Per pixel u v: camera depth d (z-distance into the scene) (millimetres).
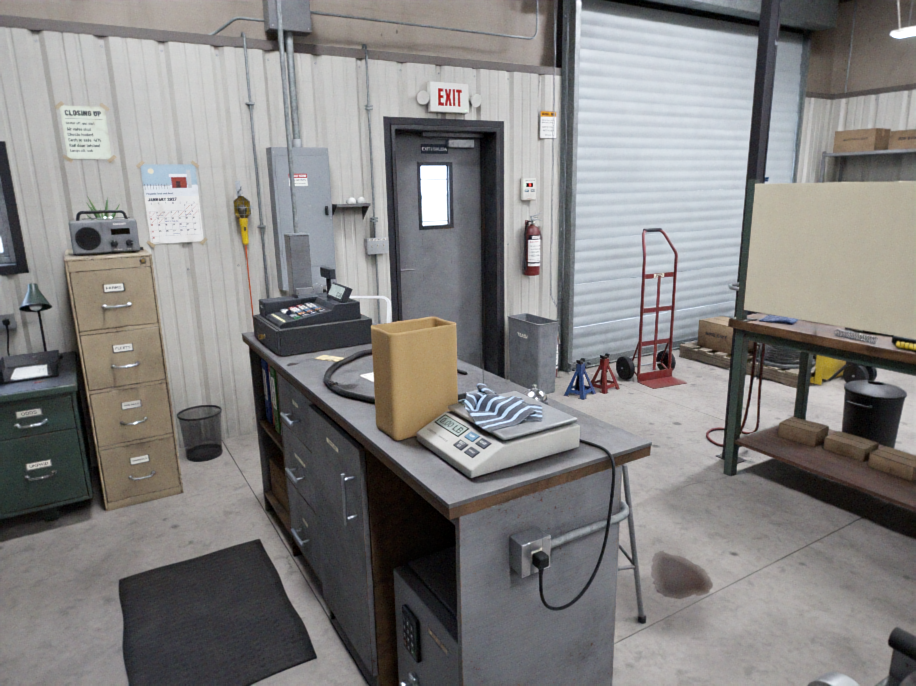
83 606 2539
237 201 3962
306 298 2866
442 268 5053
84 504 3374
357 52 4174
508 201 5037
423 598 1764
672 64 5579
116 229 3167
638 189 5638
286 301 2822
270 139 4007
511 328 5117
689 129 5840
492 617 1495
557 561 1571
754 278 3210
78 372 3706
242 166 3946
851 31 6766
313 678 2140
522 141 4970
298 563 2800
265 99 3939
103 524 3166
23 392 2901
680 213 5969
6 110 3303
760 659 2182
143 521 3186
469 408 1636
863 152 6365
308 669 2180
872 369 4985
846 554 2781
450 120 4613
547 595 1577
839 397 4776
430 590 1810
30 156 3393
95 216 3472
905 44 6357
